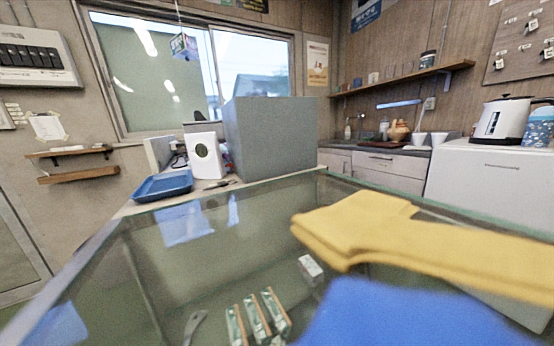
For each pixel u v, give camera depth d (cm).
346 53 170.3
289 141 40.8
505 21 85.5
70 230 109.7
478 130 82.1
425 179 96.1
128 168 116.7
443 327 6.8
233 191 35.4
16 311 100.3
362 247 14.9
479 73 97.1
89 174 100.9
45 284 110.6
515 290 11.2
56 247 108.4
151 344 79.0
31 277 107.5
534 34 79.3
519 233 17.5
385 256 14.7
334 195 166.7
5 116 86.0
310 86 171.8
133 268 29.7
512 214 68.3
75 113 99.1
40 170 96.2
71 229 109.9
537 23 77.0
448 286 93.9
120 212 28.6
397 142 132.0
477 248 14.4
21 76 83.5
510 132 73.2
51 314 13.1
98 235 22.3
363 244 15.2
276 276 47.4
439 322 6.9
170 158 83.3
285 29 146.5
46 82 87.7
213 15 120.0
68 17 90.0
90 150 98.7
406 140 135.7
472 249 14.4
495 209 72.1
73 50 93.4
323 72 175.1
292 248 47.9
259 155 37.9
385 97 145.1
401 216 19.8
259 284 45.0
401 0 122.6
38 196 99.6
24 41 81.7
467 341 6.2
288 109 38.7
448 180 84.1
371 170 125.3
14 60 80.7
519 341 8.4
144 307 96.3
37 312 12.7
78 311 97.2
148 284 31.5
